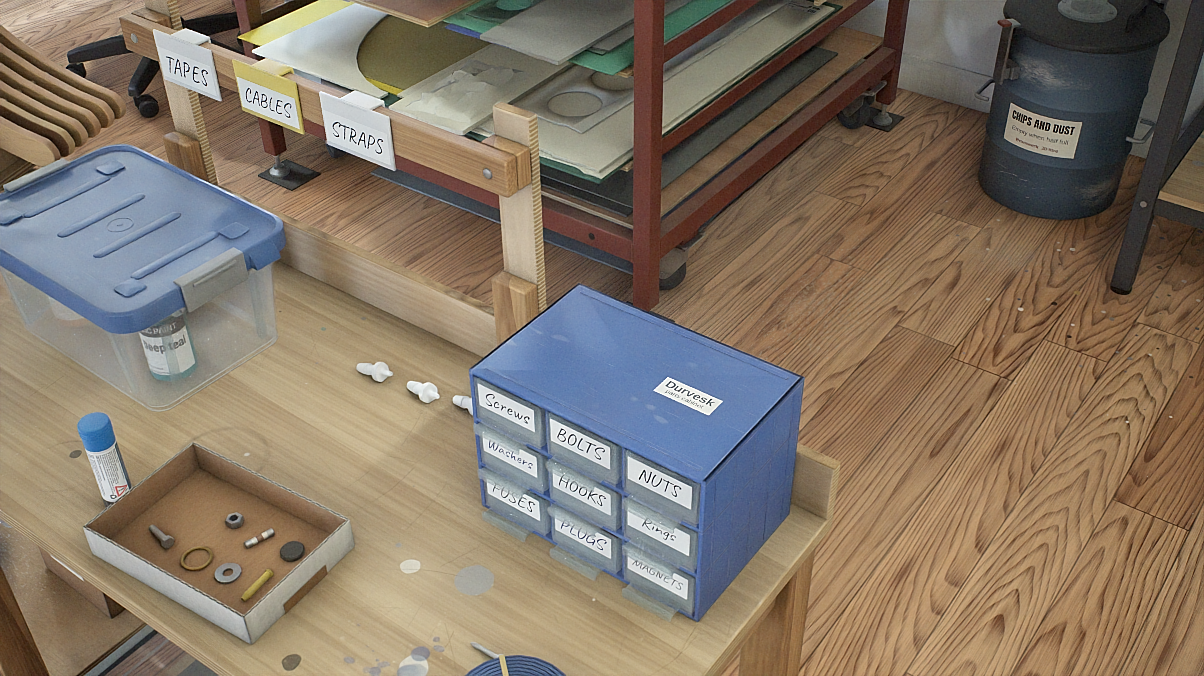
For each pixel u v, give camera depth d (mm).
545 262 2792
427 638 975
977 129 3254
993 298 2675
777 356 2526
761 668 1172
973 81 3303
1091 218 2918
